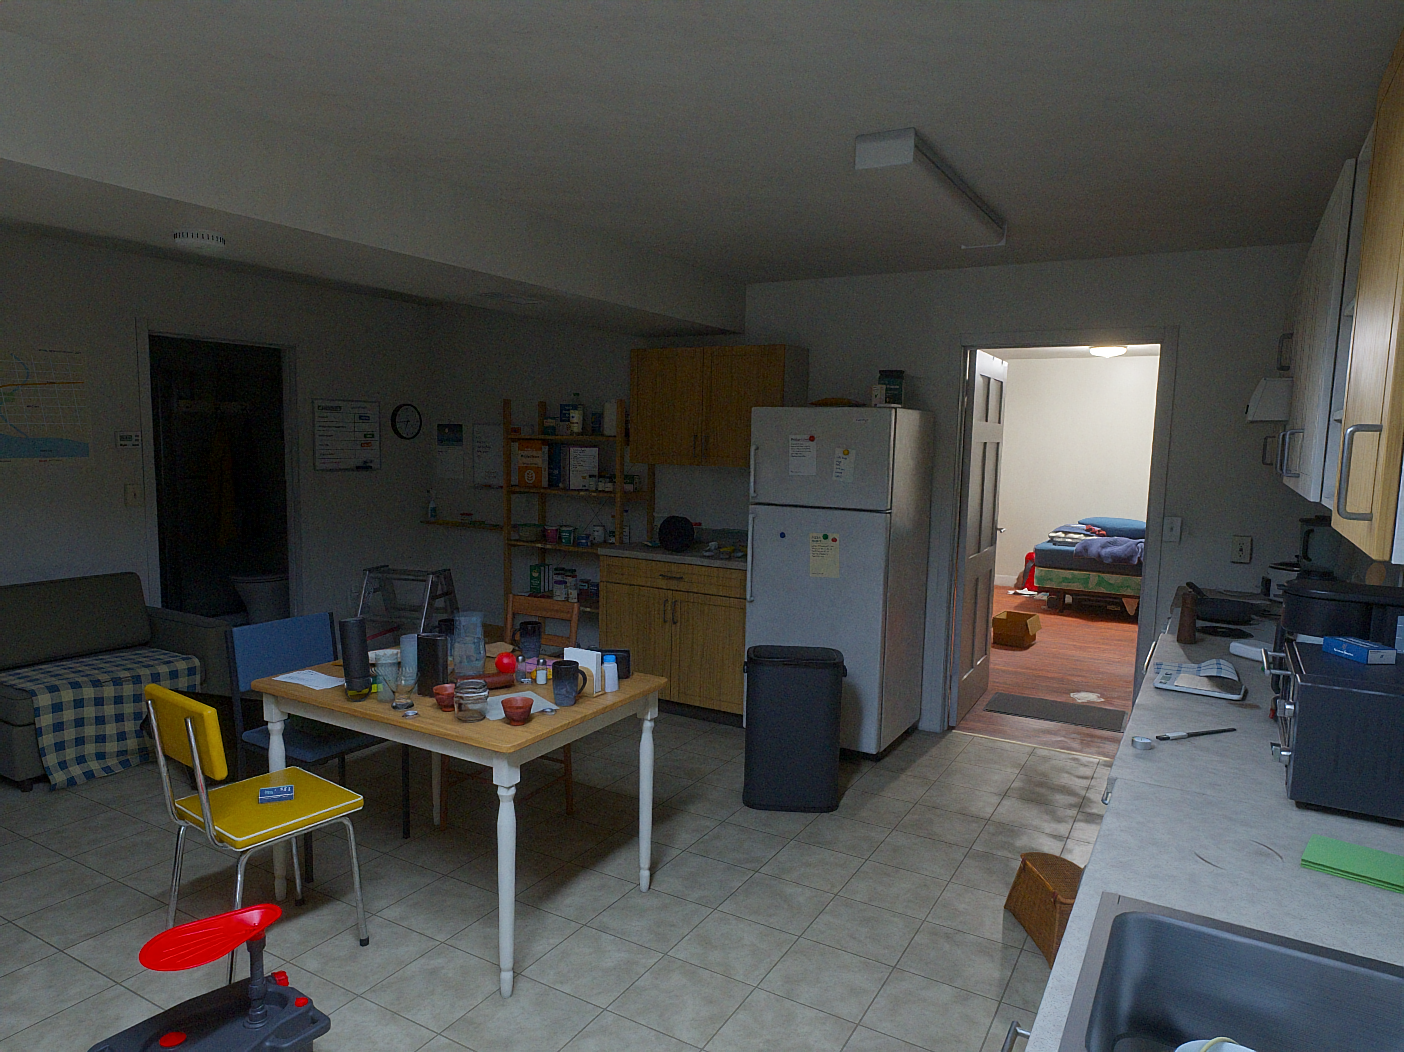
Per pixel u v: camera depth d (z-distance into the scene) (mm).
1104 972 1110
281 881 2972
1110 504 9200
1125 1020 1264
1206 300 4046
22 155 2093
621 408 5208
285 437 5655
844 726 4299
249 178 2563
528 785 3983
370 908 2942
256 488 7009
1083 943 1177
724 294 4957
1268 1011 1185
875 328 4811
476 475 6324
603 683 2834
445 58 2128
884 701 4287
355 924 2847
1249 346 3980
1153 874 1370
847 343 4896
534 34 1987
